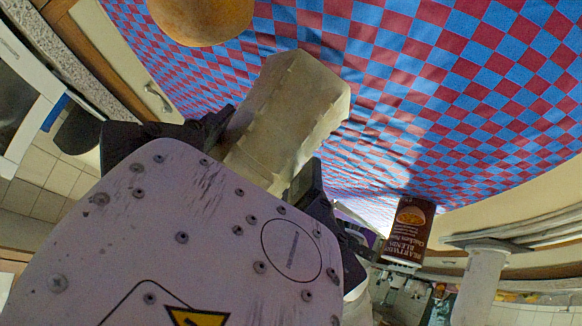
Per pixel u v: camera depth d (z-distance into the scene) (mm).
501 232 274
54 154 707
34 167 625
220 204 77
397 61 157
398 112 203
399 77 169
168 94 467
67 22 325
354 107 231
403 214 342
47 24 277
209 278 51
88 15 366
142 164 75
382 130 240
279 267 66
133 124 109
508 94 116
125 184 64
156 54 332
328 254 83
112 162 84
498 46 98
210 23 145
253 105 170
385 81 180
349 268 101
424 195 326
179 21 144
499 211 247
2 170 283
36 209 645
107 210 53
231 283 53
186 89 397
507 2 75
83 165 859
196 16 138
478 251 341
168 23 149
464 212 310
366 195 451
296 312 54
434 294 943
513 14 77
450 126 179
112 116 494
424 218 317
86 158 629
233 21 154
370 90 199
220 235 65
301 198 137
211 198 77
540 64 83
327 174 443
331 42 175
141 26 279
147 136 108
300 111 161
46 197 691
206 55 274
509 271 506
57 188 742
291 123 159
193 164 89
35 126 348
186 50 284
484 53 109
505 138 147
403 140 235
